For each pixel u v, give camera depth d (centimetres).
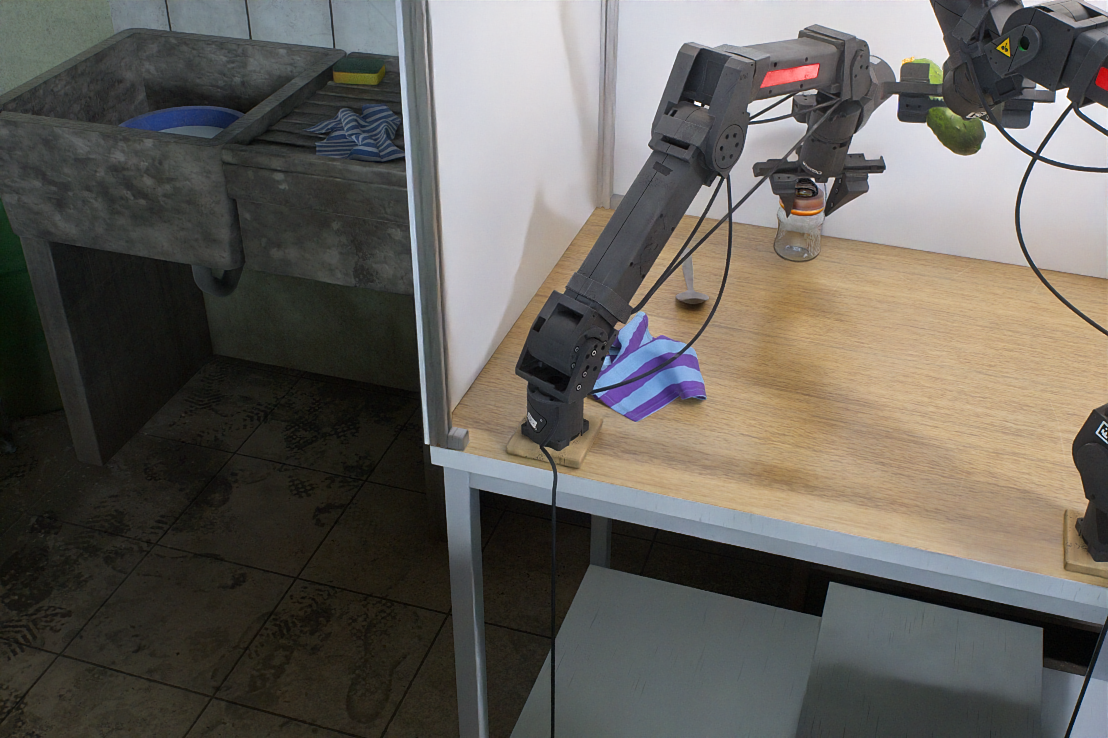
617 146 179.3
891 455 132.9
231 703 221.3
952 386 144.0
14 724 216.7
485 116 132.6
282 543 257.5
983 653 179.6
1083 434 114.2
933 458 132.4
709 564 252.4
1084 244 164.3
